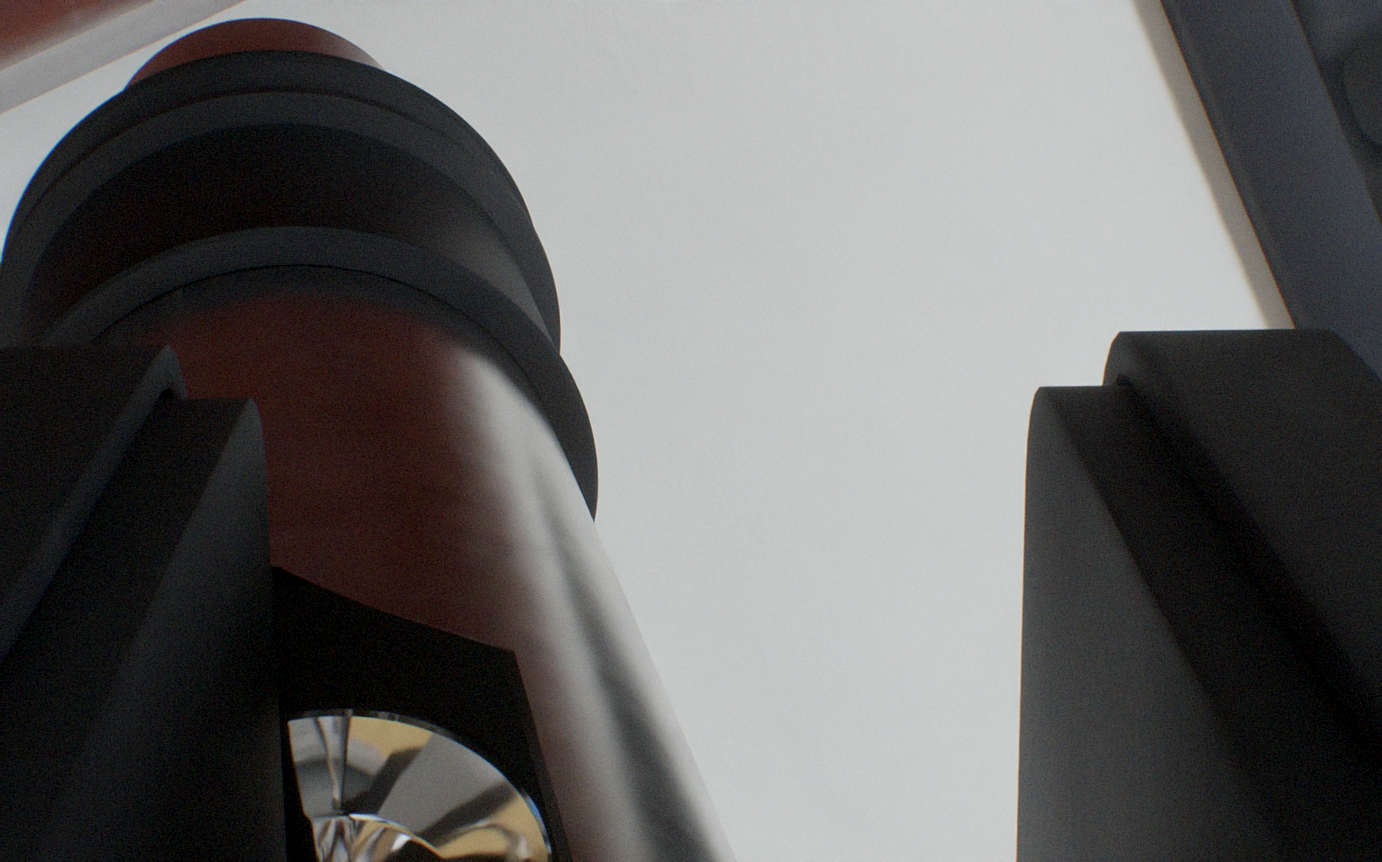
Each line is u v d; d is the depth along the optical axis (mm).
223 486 64
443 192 105
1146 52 211
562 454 96
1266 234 212
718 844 75
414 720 80
